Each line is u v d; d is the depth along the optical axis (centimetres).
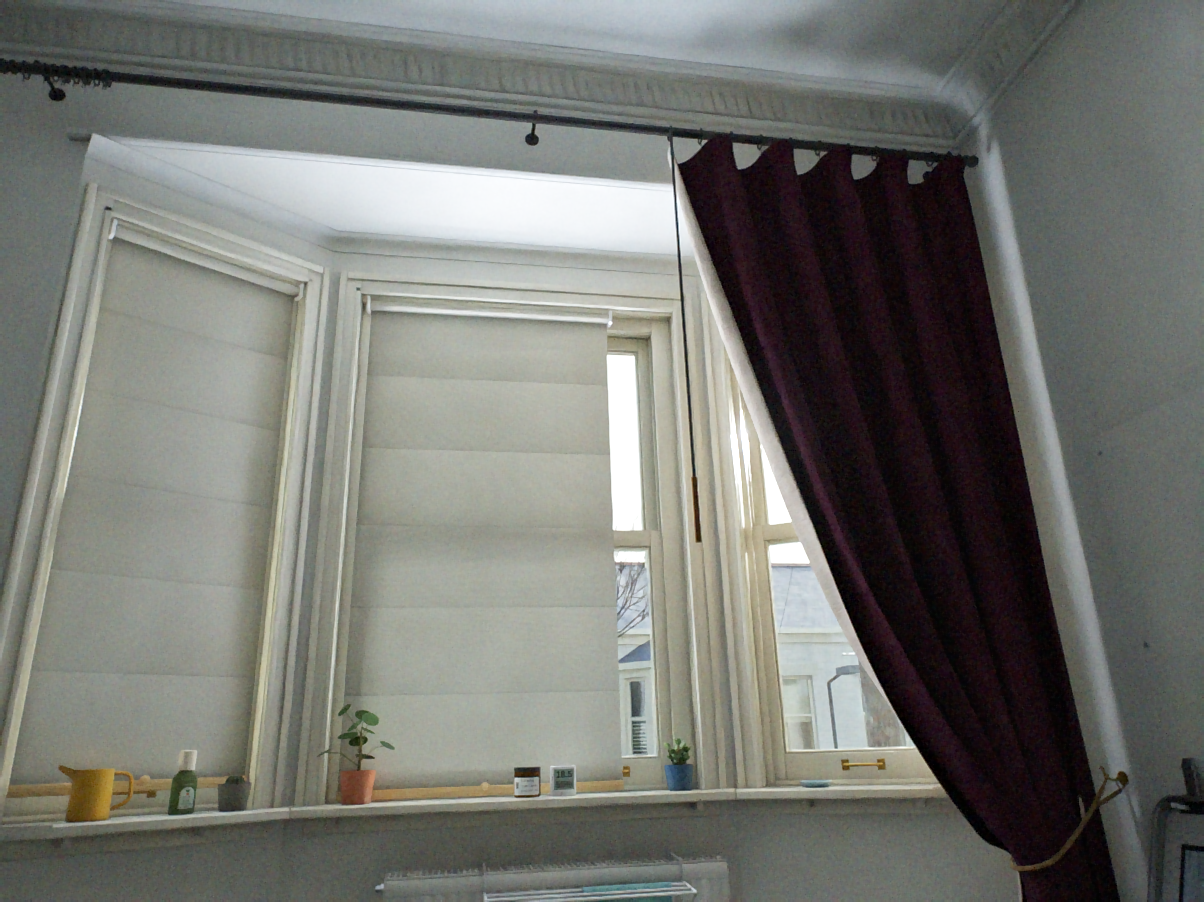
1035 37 250.5
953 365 241.1
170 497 228.4
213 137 243.4
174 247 244.3
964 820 221.8
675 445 285.2
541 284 289.4
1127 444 214.7
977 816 204.3
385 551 254.6
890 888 223.8
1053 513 240.7
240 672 228.6
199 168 248.0
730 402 284.1
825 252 258.2
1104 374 223.0
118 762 203.8
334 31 246.8
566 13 244.5
